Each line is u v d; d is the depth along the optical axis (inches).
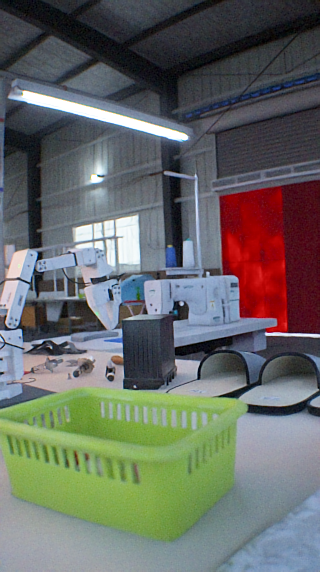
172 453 13.48
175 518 14.22
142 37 299.42
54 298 400.86
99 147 419.44
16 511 15.99
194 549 13.71
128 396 21.12
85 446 14.33
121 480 14.44
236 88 323.36
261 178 299.95
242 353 36.18
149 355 36.52
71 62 336.55
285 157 300.56
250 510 16.27
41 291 483.14
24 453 16.34
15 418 18.30
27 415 18.92
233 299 95.65
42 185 482.40
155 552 13.54
